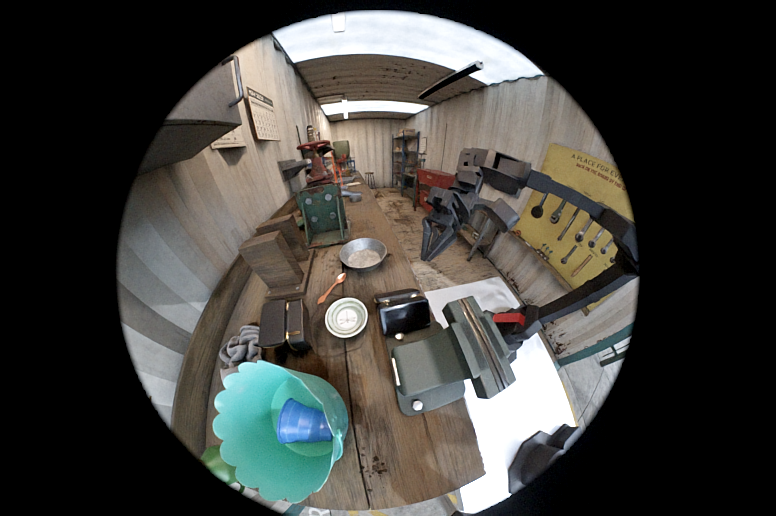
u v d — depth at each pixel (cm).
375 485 7.2
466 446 10.5
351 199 84.2
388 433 14.3
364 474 8.8
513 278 129.9
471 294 46.3
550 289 82.4
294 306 26.0
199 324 17.9
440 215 19.6
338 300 31.2
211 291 25.3
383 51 39.1
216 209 28.2
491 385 10.0
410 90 115.7
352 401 18.4
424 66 56.4
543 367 22.1
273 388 17.6
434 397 17.2
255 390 14.1
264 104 33.6
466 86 75.0
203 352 16.5
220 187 27.1
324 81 79.1
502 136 86.8
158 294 9.7
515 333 22.3
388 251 46.6
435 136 202.0
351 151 341.4
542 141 48.6
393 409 17.3
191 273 19.0
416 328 26.7
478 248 187.8
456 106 120.5
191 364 12.1
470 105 97.1
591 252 37.1
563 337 61.9
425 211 286.4
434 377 15.5
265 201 56.2
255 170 44.4
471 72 42.1
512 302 41.5
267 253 26.5
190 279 18.8
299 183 100.5
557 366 57.4
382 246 43.7
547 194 66.4
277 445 9.9
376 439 13.6
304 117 95.5
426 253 23.3
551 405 12.8
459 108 116.2
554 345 70.3
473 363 12.3
